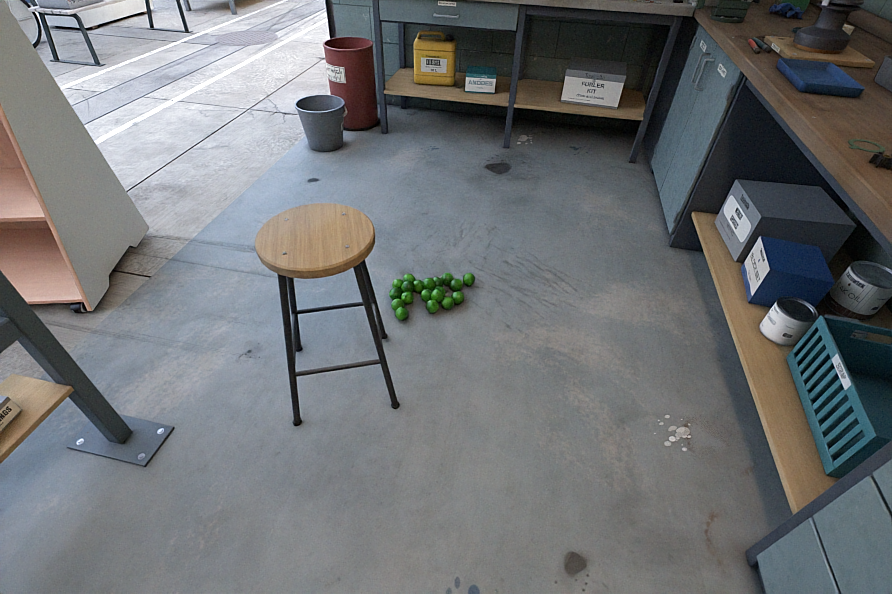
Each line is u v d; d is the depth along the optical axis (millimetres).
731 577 1212
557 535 1278
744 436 1526
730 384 1686
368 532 1271
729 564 1235
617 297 2026
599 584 1192
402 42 3296
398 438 1487
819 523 979
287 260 1149
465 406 1585
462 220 2453
